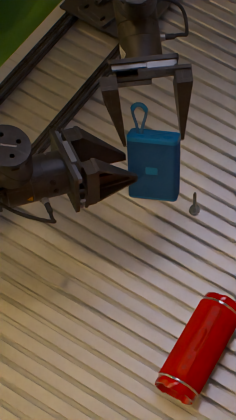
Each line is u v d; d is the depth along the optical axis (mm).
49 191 865
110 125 1230
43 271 1110
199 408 1038
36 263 1114
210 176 1188
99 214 1151
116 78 897
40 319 1093
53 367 1065
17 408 1028
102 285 1105
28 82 1242
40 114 1219
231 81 1265
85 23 1296
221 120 1234
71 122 1215
